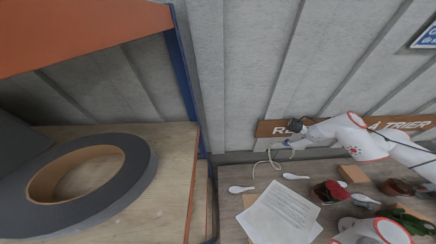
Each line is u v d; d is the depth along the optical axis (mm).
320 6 314
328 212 737
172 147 465
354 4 332
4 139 357
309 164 978
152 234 280
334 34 381
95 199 281
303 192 819
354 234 522
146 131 525
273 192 811
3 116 362
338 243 514
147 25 173
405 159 396
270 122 626
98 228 286
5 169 352
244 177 887
